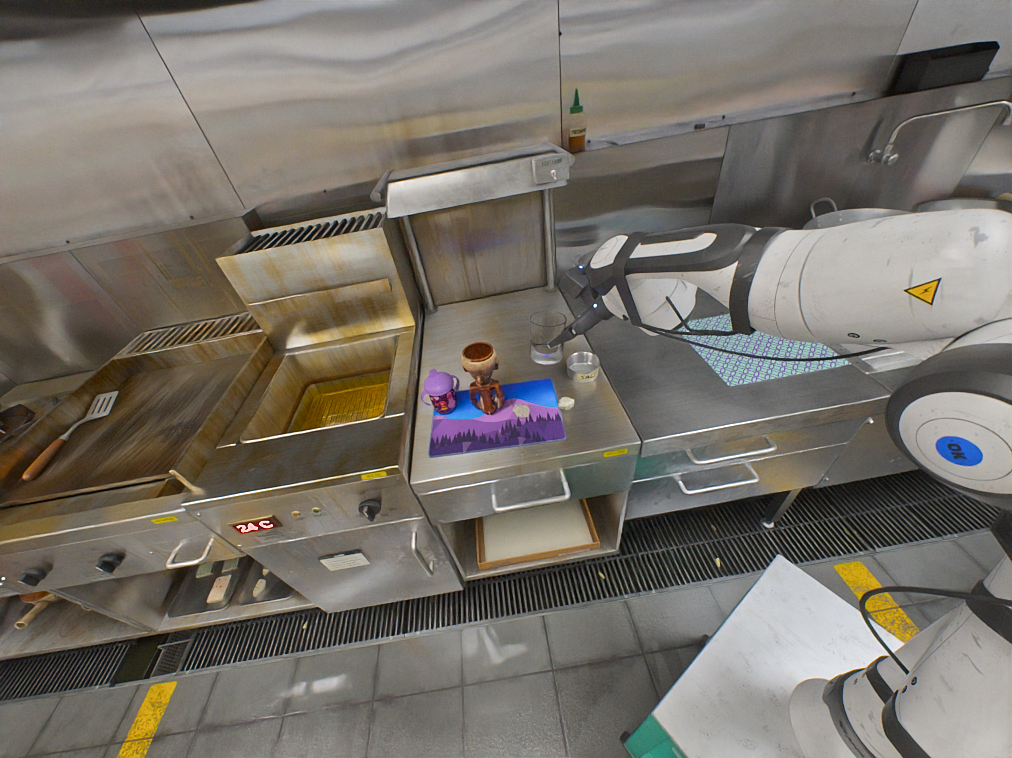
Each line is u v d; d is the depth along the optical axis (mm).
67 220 1247
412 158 1246
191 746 1157
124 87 1051
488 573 1243
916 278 259
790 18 1116
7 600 1347
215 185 1232
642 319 572
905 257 264
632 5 1061
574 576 1381
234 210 1287
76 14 950
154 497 883
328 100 1123
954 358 230
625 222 1352
